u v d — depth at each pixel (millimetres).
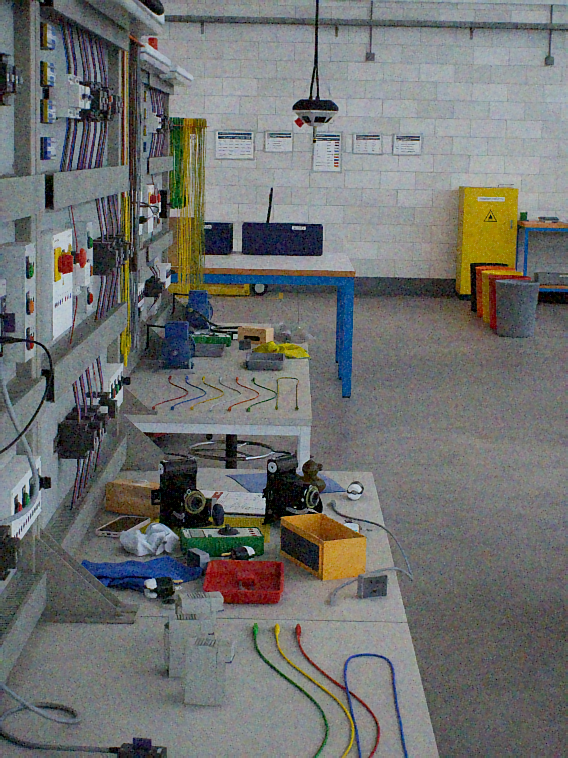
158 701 2419
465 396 10087
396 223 16900
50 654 2630
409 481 7466
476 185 16829
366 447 8292
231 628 2793
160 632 2761
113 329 3756
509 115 16706
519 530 6546
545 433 8821
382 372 11089
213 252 10912
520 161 16784
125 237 3927
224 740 2267
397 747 2254
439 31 16568
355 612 2906
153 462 4147
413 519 6700
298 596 3001
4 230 2594
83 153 3299
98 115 3387
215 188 16851
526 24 16421
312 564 3147
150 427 4983
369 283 17007
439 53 16605
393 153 16767
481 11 16532
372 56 16561
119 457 3953
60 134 3188
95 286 3810
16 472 2597
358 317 14666
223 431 4984
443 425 9006
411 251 16948
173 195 8163
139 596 2978
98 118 3316
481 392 10269
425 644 5010
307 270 9785
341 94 16681
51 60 3049
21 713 2356
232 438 6818
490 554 6146
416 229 16909
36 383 2649
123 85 4201
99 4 3067
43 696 2430
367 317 14683
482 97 16677
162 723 2328
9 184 2343
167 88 7012
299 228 10999
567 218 16880
